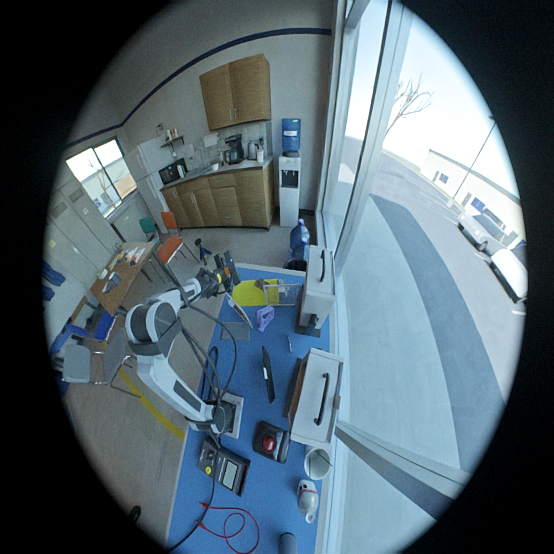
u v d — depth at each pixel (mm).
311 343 509
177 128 1357
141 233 1958
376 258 1838
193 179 1502
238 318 566
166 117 1188
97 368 723
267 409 380
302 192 2123
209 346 491
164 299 179
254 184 1561
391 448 217
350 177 4094
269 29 596
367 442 294
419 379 871
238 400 379
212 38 600
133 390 768
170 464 523
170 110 1129
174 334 172
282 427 347
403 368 976
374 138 437
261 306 599
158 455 530
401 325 1237
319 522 164
